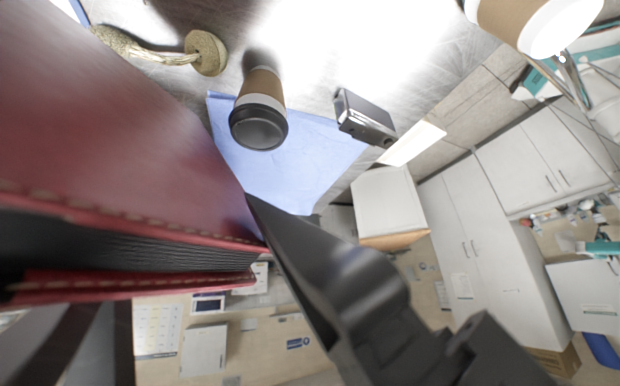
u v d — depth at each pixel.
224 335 1.921
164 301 2.046
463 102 1.388
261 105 0.174
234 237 0.069
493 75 1.172
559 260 1.510
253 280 0.096
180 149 0.093
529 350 1.336
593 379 1.207
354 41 0.209
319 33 0.198
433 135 0.792
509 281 1.507
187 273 0.068
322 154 0.404
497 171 1.672
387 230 1.602
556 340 1.147
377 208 1.708
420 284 2.963
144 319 1.890
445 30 0.200
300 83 0.253
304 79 0.248
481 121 1.600
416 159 2.118
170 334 1.931
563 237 1.504
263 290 2.129
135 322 1.842
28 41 0.052
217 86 0.242
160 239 0.053
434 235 2.286
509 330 1.437
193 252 0.065
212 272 0.079
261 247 0.081
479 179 1.856
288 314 2.374
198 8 0.163
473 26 0.195
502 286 1.551
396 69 0.244
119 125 0.062
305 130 0.333
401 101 0.295
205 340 1.832
